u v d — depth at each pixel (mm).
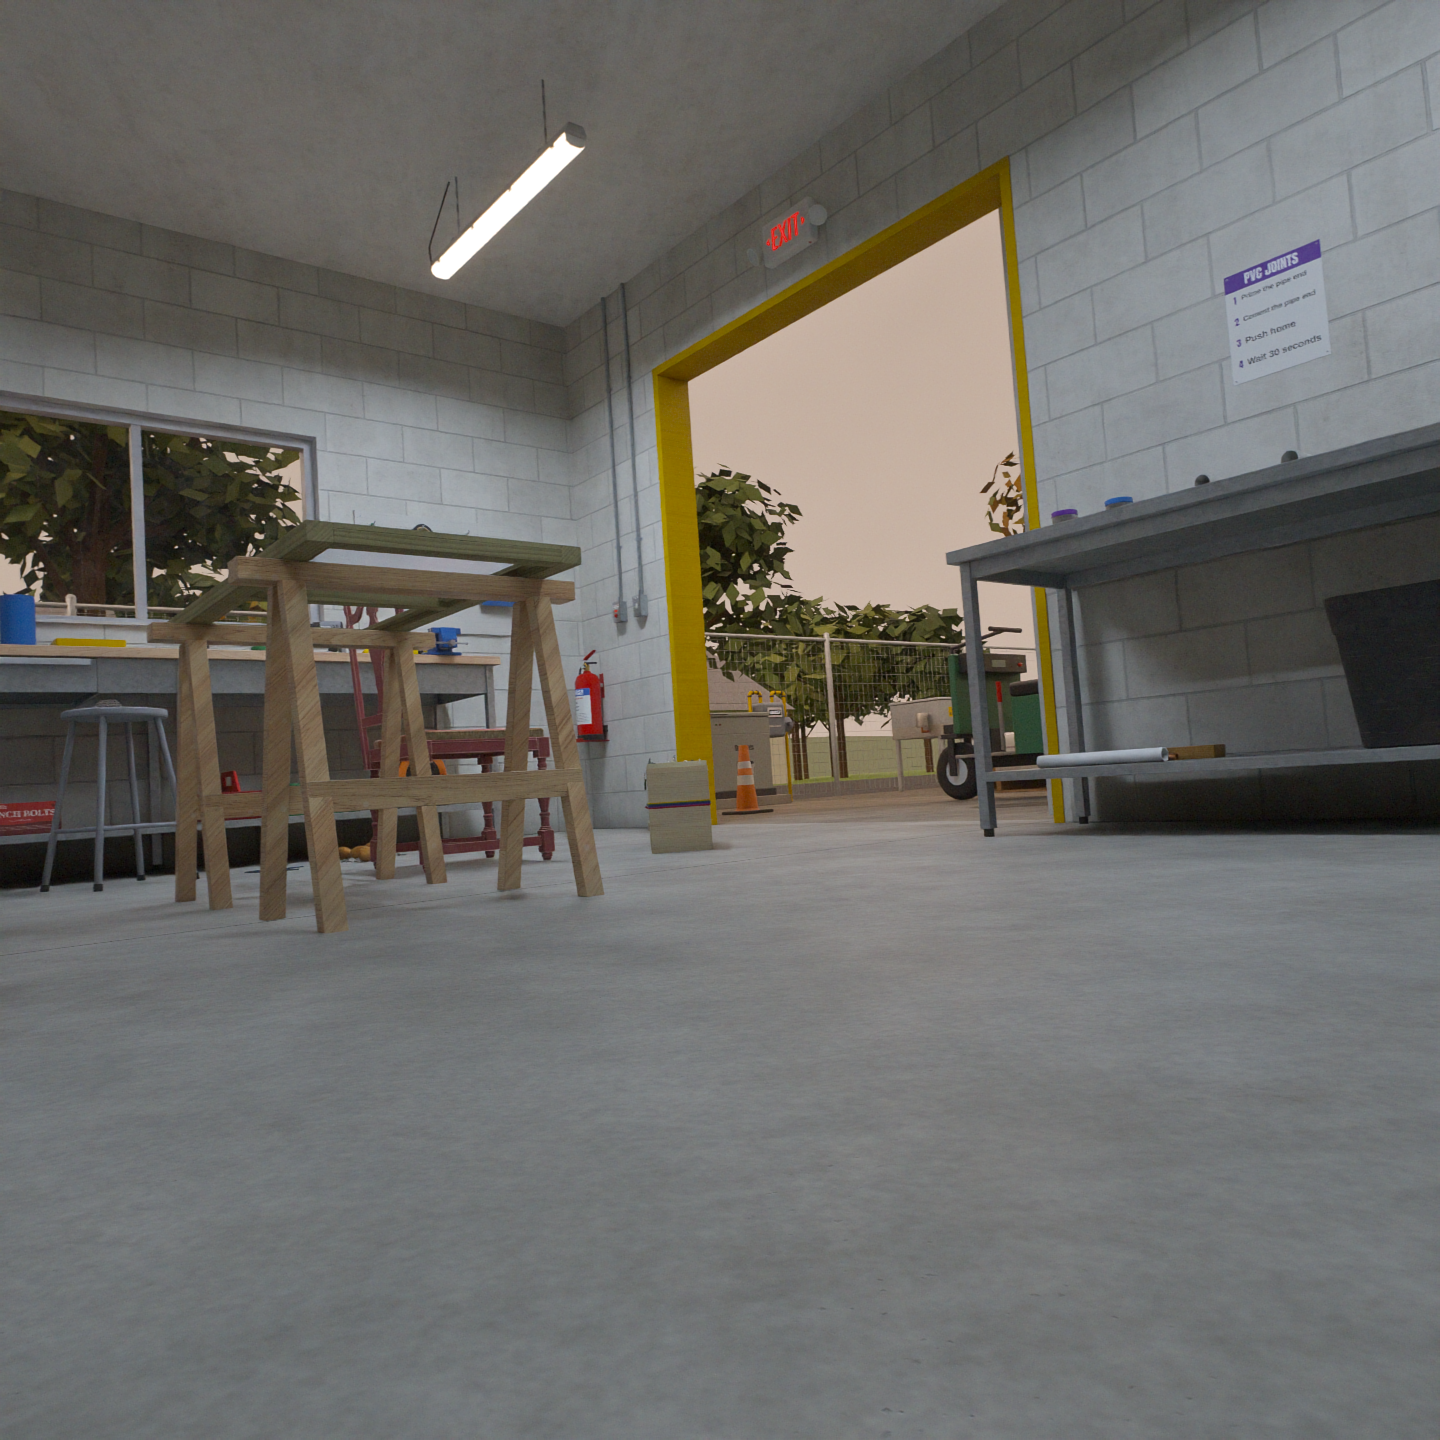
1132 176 3496
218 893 2542
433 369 5791
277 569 2076
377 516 5503
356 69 4001
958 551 3305
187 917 2384
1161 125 3415
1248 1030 843
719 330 5189
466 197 4902
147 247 4939
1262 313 3175
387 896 2582
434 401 5778
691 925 1687
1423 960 1061
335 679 4650
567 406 6312
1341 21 2996
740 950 1407
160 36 3766
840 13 3876
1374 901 1466
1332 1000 922
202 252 5091
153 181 4619
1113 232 3552
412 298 5750
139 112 4163
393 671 3097
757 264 4902
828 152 4593
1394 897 1490
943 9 3890
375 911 2239
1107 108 3562
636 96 4265
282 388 5272
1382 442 2376
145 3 3609
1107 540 2951
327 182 4712
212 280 5108
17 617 4322
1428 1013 858
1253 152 3191
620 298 5873
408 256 5397
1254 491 2636
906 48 4087
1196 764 2753
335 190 4777
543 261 5539
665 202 5055
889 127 4318
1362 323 2965
